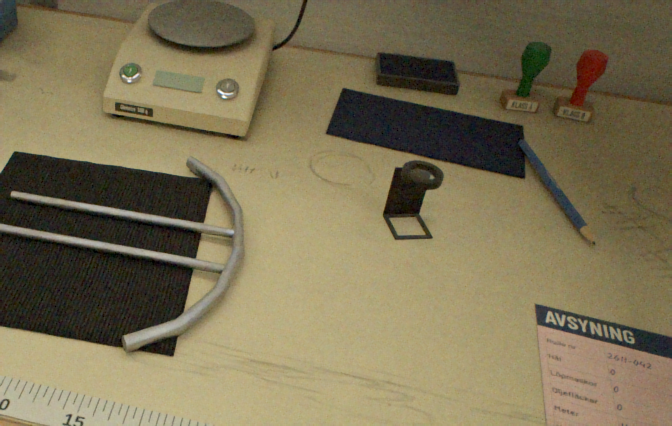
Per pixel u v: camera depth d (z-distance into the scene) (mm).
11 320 472
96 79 737
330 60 794
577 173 640
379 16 788
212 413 425
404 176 537
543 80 783
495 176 631
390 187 563
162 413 422
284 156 641
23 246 529
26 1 888
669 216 596
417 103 726
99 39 810
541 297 514
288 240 551
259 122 685
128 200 578
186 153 638
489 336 482
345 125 681
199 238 545
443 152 652
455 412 433
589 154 665
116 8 862
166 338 462
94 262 519
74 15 858
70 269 512
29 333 468
